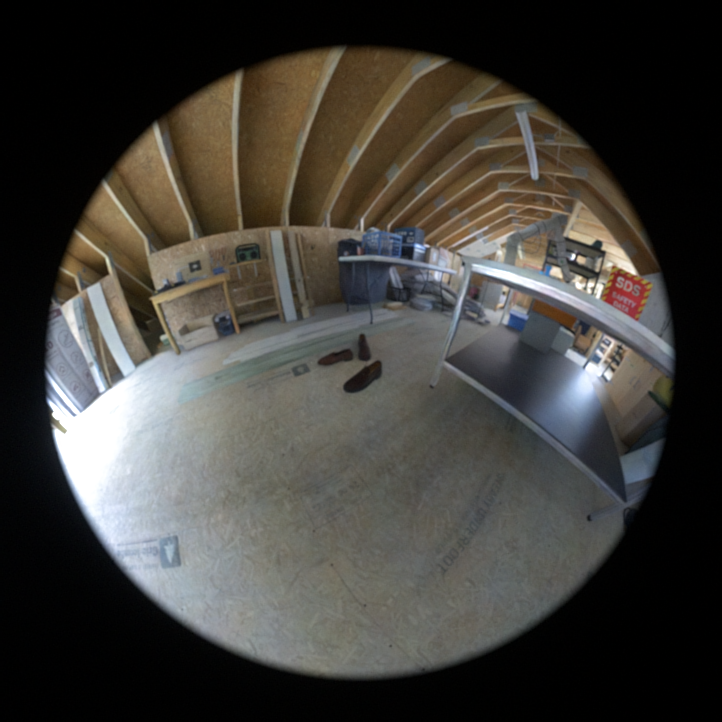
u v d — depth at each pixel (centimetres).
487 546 23.5
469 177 116.1
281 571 20.7
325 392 87.2
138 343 89.5
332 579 21.2
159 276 83.5
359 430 68.1
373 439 64.4
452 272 196.0
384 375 101.3
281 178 100.7
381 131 65.4
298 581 19.2
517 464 45.7
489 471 46.8
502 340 107.6
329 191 142.6
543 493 30.4
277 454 55.1
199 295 127.8
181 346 131.1
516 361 79.5
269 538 28.7
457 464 52.2
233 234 118.4
